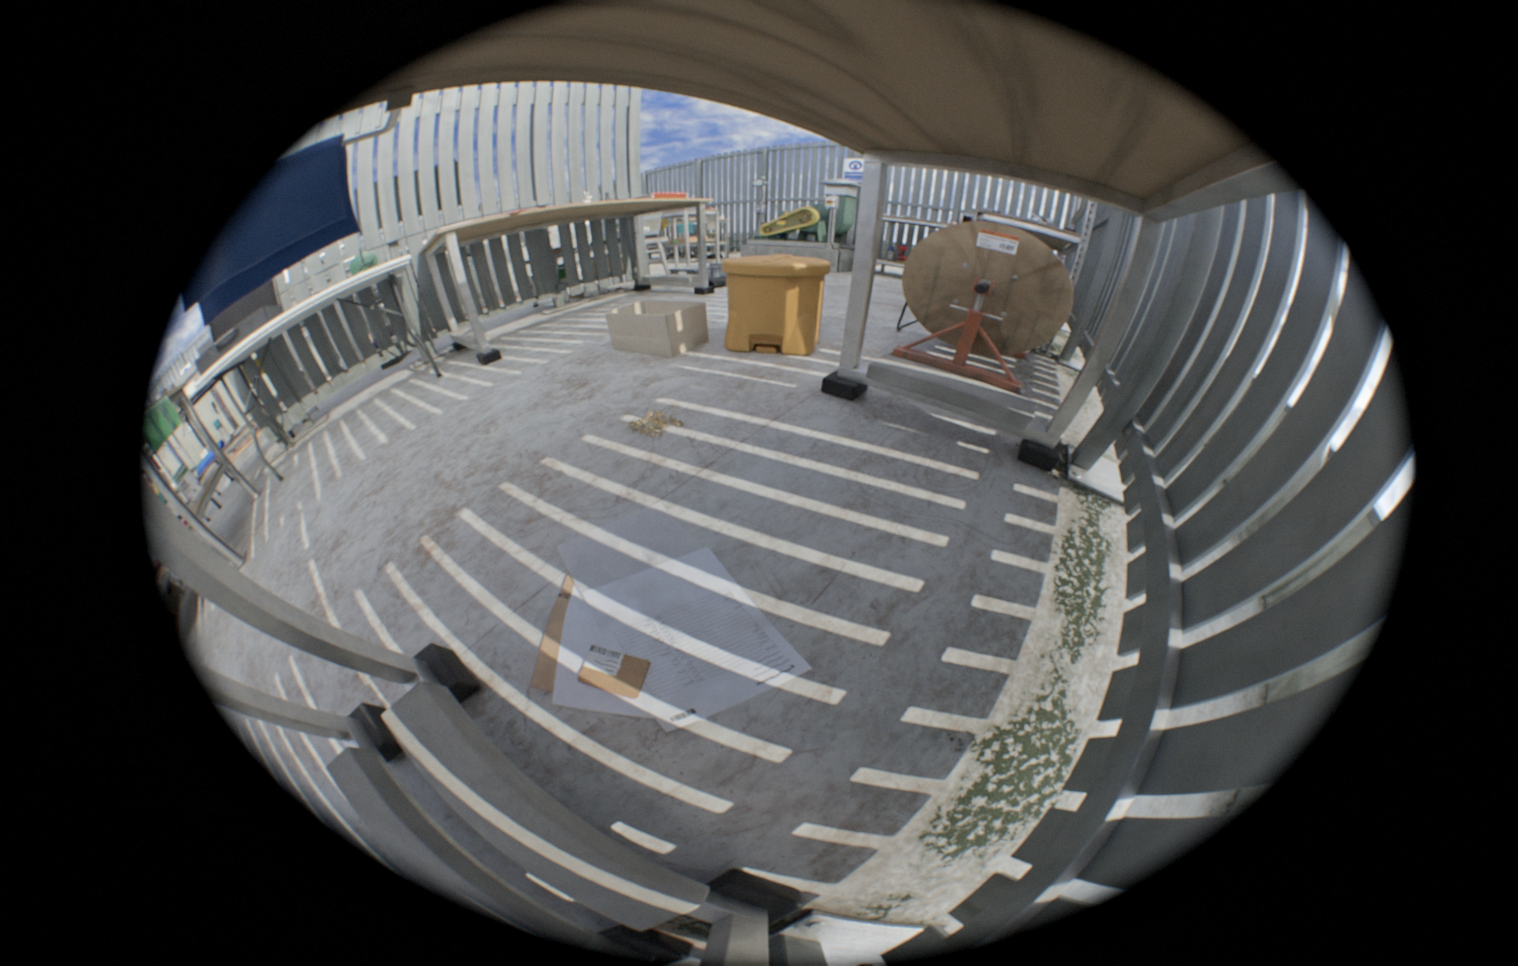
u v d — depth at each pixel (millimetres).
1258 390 187
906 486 695
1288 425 129
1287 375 123
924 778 264
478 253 1265
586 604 464
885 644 439
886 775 275
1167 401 477
